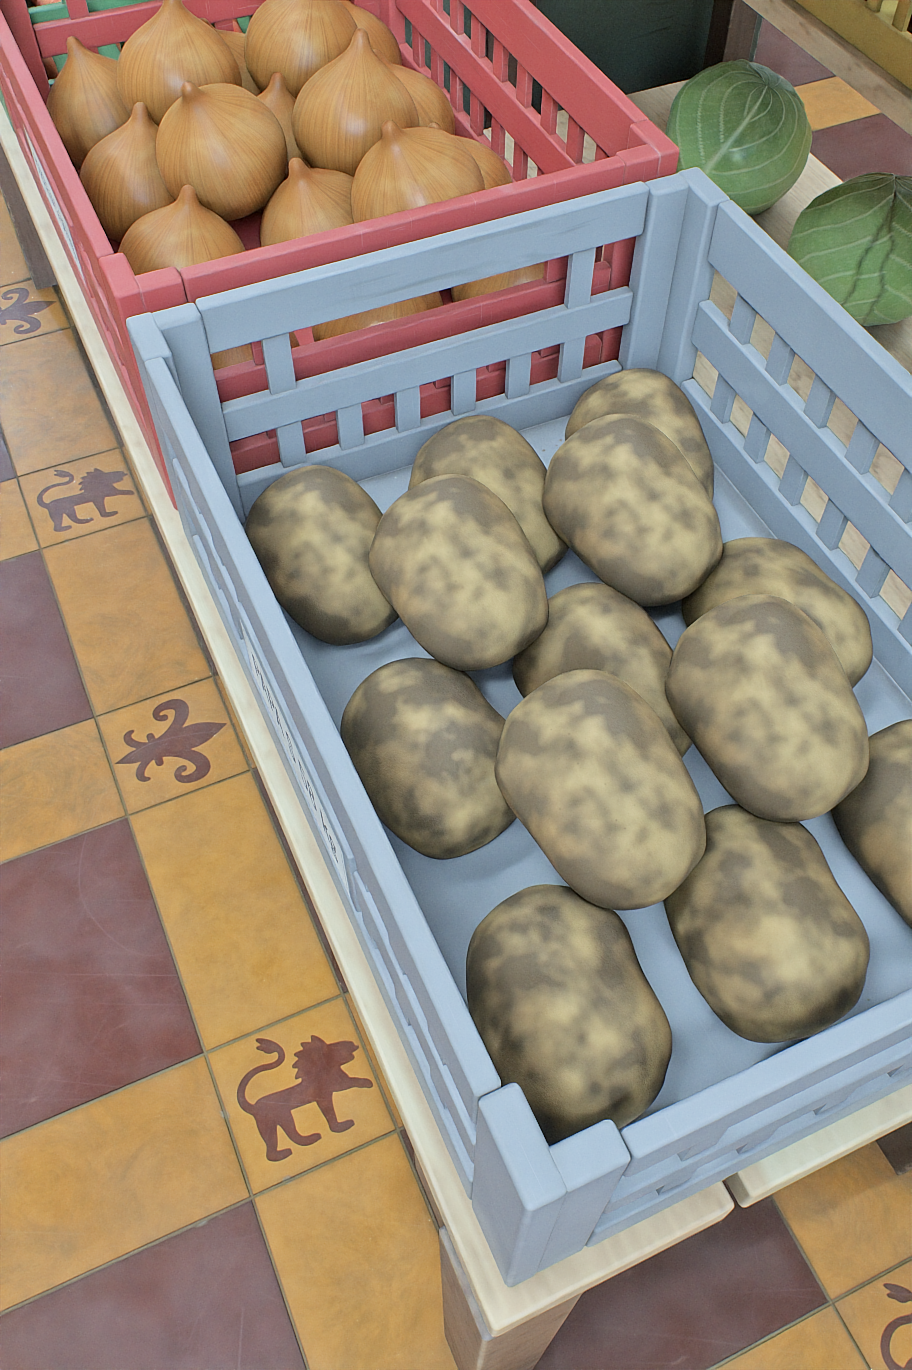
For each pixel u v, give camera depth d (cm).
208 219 62.0
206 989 80.4
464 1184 39.4
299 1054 77.8
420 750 43.9
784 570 49.1
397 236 51.6
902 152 141.3
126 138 65.9
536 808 41.0
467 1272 39.1
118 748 91.7
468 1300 40.0
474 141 66.6
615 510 48.4
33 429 112.8
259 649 42.8
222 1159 73.9
